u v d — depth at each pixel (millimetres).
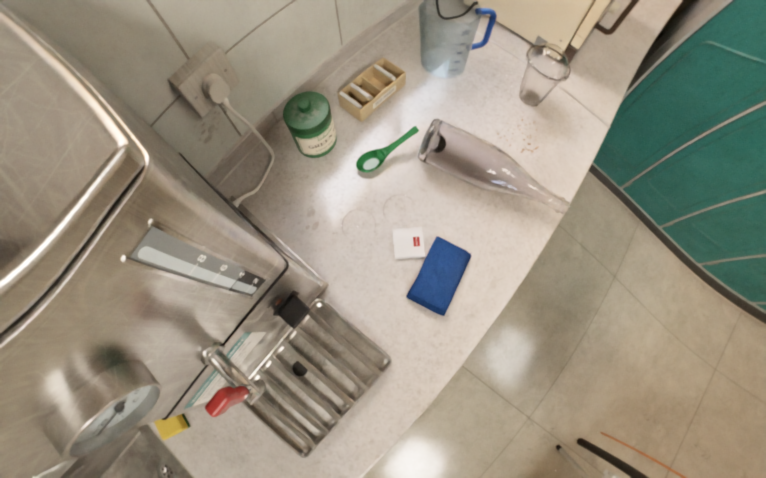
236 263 273
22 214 110
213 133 560
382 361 564
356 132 678
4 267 104
